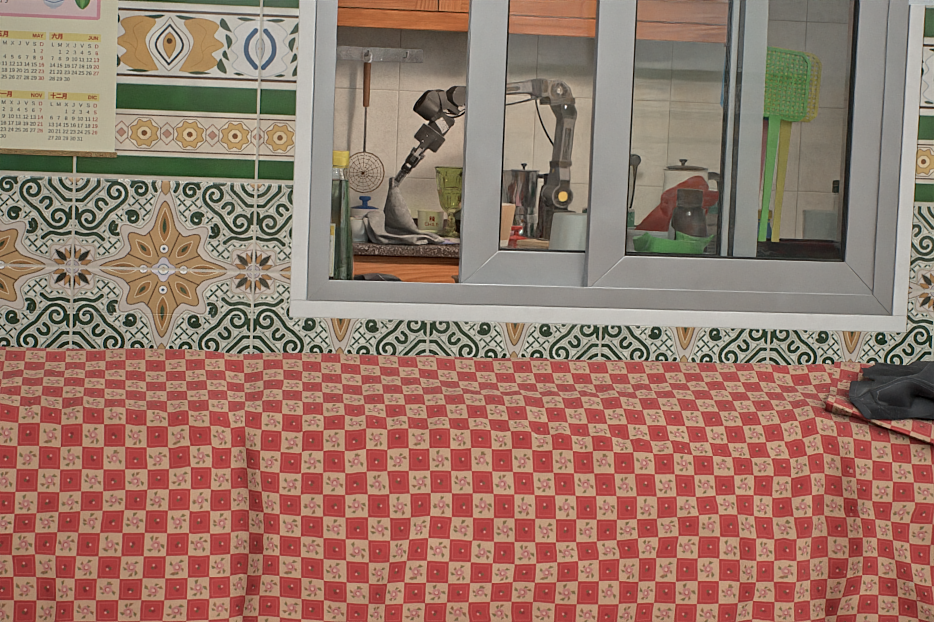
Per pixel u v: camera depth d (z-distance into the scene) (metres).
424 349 3.529
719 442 3.341
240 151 3.455
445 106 5.794
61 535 3.136
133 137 3.429
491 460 3.265
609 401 3.379
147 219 3.445
